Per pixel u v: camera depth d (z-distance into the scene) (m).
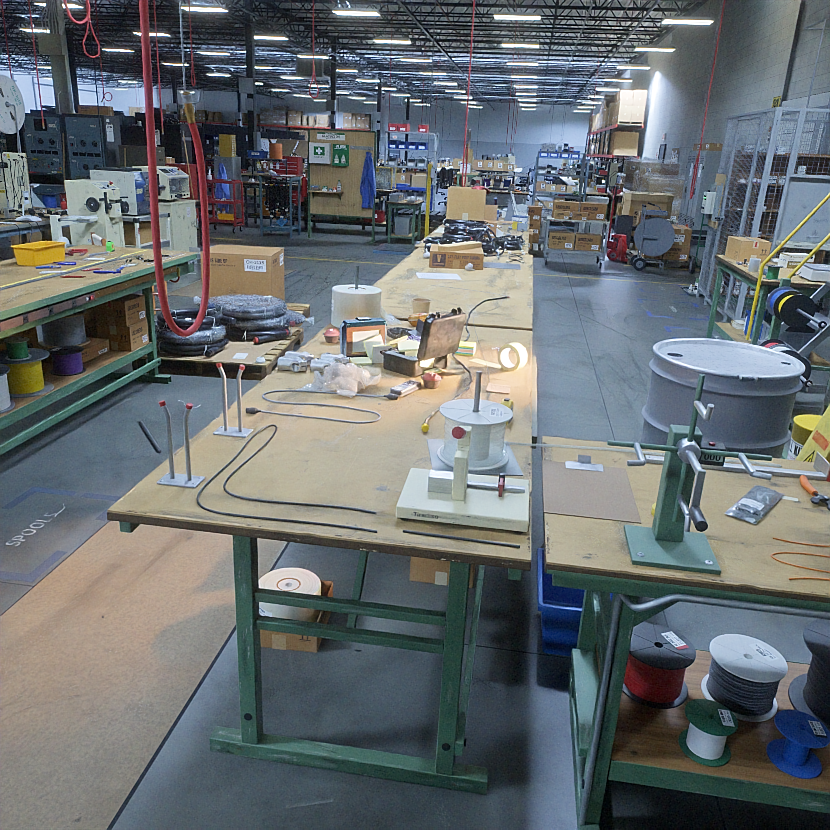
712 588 1.503
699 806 2.024
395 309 3.799
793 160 7.187
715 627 2.805
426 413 2.369
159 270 1.675
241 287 6.815
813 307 4.387
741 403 3.019
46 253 4.566
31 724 2.185
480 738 2.221
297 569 2.728
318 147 12.883
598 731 1.787
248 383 5.343
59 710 2.243
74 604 2.748
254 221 15.470
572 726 2.233
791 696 2.067
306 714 2.281
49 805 1.926
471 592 2.952
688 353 3.366
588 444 2.180
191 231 9.943
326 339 3.137
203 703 2.305
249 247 7.157
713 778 1.797
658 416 3.266
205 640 2.586
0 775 2.008
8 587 2.838
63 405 4.741
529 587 3.005
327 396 2.483
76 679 2.373
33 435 3.916
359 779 2.057
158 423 4.522
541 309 8.365
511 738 2.227
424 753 2.156
